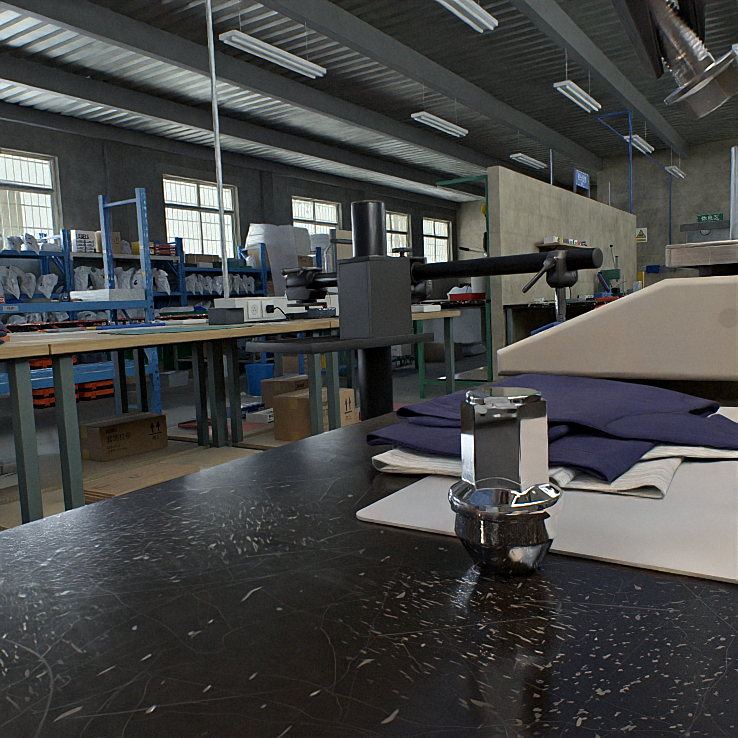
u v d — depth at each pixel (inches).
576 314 282.34
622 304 18.90
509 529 6.97
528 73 357.29
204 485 11.47
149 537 8.96
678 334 18.18
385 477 11.48
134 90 355.63
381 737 4.65
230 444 171.88
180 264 438.56
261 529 9.08
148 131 438.02
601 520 8.67
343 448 13.90
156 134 446.34
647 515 8.79
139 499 10.79
